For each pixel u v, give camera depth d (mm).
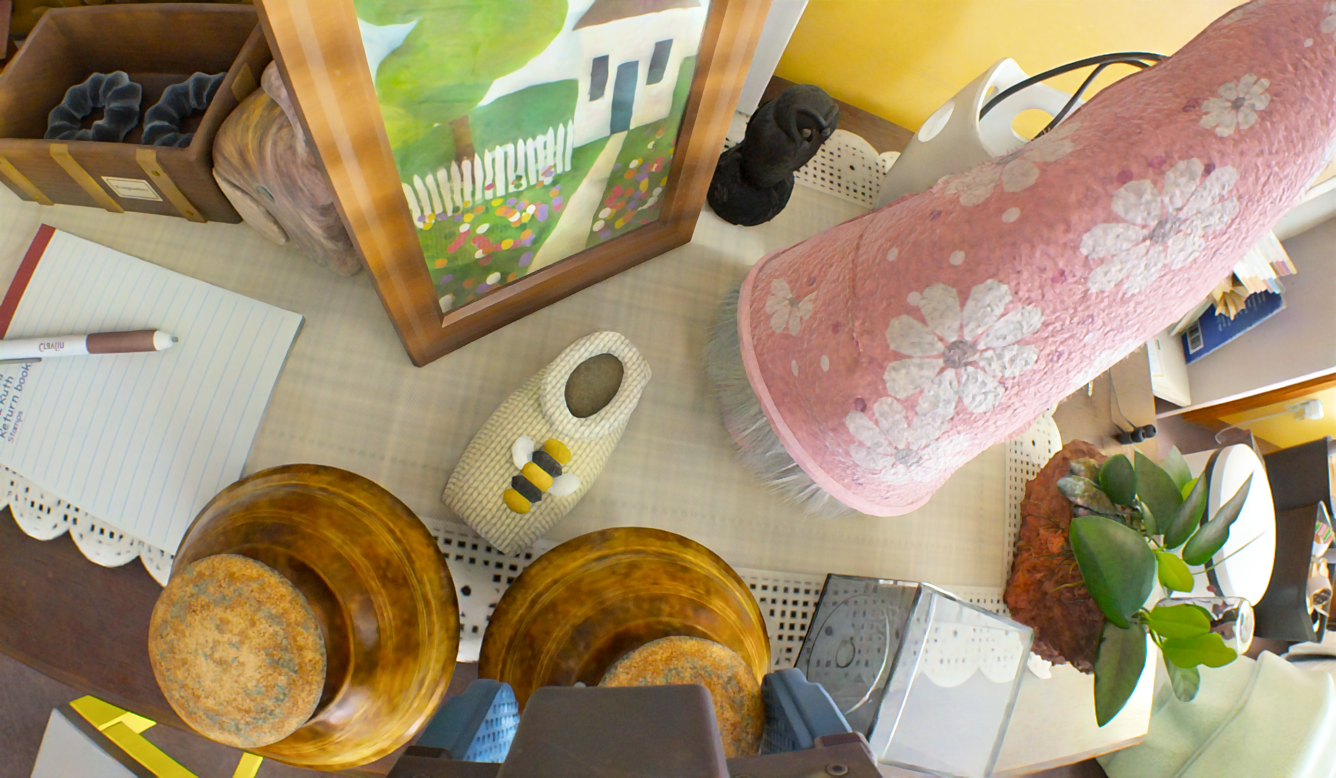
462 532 245
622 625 164
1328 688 668
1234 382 771
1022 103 284
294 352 243
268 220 209
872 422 172
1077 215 120
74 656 175
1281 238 681
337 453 238
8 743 571
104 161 185
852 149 367
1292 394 1226
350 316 254
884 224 174
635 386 239
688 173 255
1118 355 141
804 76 393
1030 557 296
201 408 219
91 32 201
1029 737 296
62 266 209
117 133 218
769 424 212
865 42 350
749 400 218
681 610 172
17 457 182
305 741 133
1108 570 243
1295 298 658
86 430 198
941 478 195
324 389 243
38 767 171
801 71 389
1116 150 112
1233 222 101
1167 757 824
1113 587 239
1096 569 247
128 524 196
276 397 236
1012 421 161
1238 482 720
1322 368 598
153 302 222
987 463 333
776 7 285
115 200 218
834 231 210
